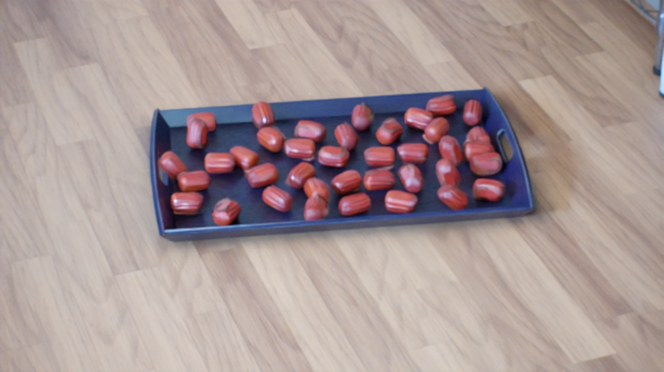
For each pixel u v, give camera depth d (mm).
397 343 2424
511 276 2560
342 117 2958
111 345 2428
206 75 3108
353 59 3153
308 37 3230
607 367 2369
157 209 2662
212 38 3233
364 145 2877
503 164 2804
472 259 2599
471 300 2510
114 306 2508
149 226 2688
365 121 2904
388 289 2536
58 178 2813
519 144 2806
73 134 2935
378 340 2431
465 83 3070
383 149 2807
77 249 2636
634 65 3122
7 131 2948
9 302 2518
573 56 3154
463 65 3128
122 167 2840
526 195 2693
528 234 2655
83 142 2912
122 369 2381
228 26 3275
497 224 2680
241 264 2596
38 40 3240
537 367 2372
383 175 2740
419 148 2806
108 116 2986
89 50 3200
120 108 3010
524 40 3210
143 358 2402
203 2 3366
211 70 3124
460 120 2944
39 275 2577
